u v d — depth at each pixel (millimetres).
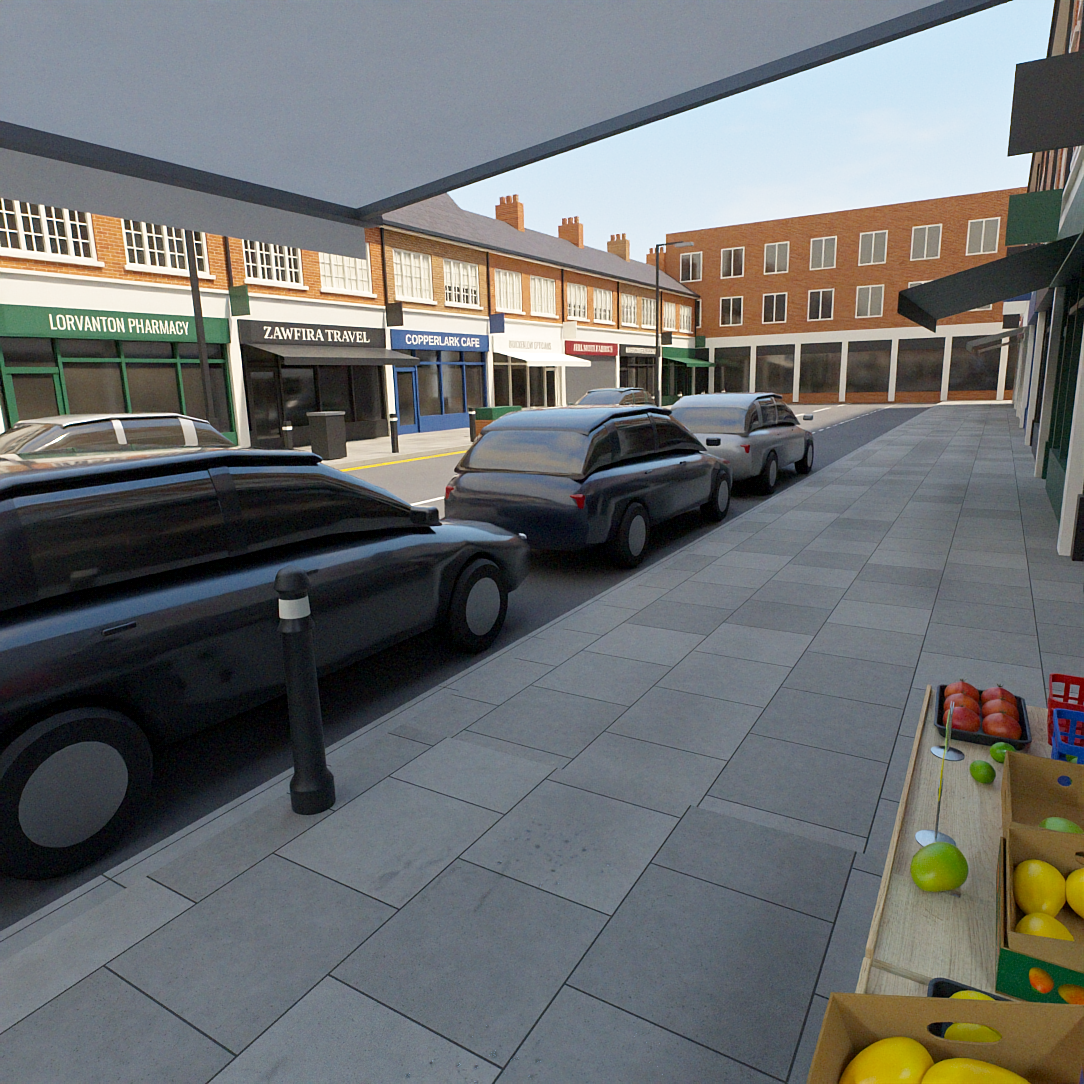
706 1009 1953
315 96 1883
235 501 3434
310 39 1621
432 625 4454
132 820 2896
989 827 1505
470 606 4733
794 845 2622
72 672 2690
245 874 2546
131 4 1424
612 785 3041
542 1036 1886
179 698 3041
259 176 2367
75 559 2836
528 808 2894
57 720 2642
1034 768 1585
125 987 2077
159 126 1941
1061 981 1057
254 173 2337
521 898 2391
